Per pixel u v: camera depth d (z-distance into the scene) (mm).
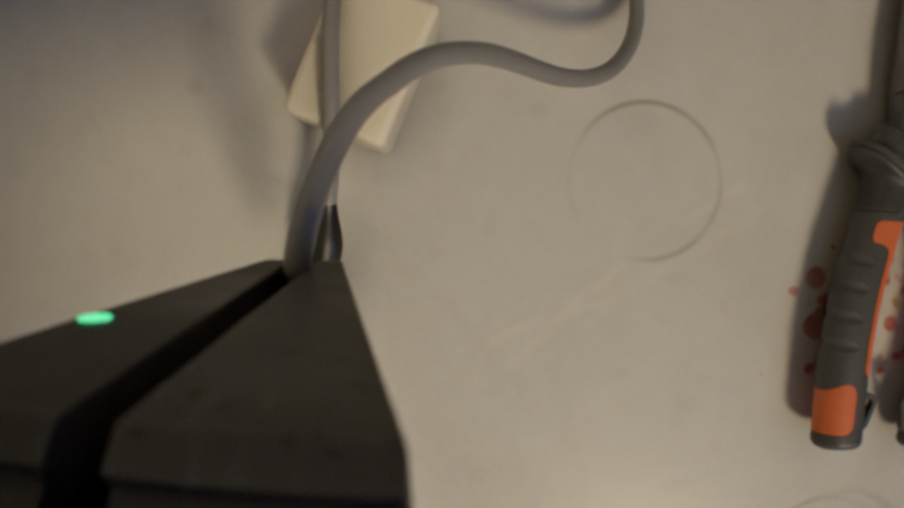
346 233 245
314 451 53
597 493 252
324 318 93
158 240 243
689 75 244
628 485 252
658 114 245
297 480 51
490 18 242
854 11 244
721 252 248
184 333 84
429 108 243
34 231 242
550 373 249
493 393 249
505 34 242
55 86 239
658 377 250
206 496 52
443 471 250
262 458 52
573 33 243
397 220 245
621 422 250
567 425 250
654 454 251
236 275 122
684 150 246
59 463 53
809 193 247
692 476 252
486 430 249
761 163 246
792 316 250
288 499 51
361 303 246
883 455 254
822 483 254
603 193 246
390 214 245
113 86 240
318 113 211
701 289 248
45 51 239
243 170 243
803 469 253
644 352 249
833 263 249
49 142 241
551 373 249
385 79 135
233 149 242
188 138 242
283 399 62
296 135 243
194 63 240
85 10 238
